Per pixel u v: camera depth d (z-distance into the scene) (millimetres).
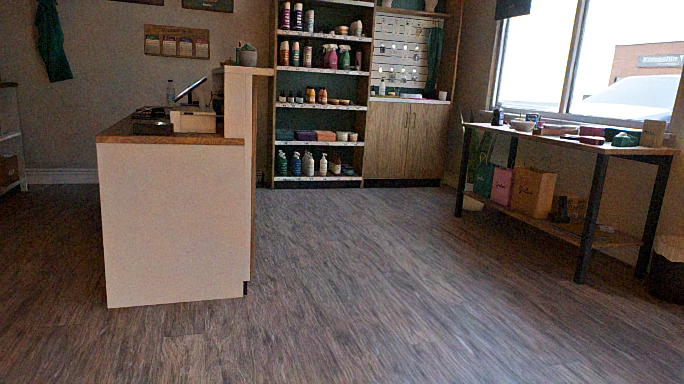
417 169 4609
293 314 2004
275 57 3938
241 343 1764
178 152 1894
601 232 2738
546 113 3573
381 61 4549
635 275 2658
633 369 1752
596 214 2418
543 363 1753
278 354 1707
